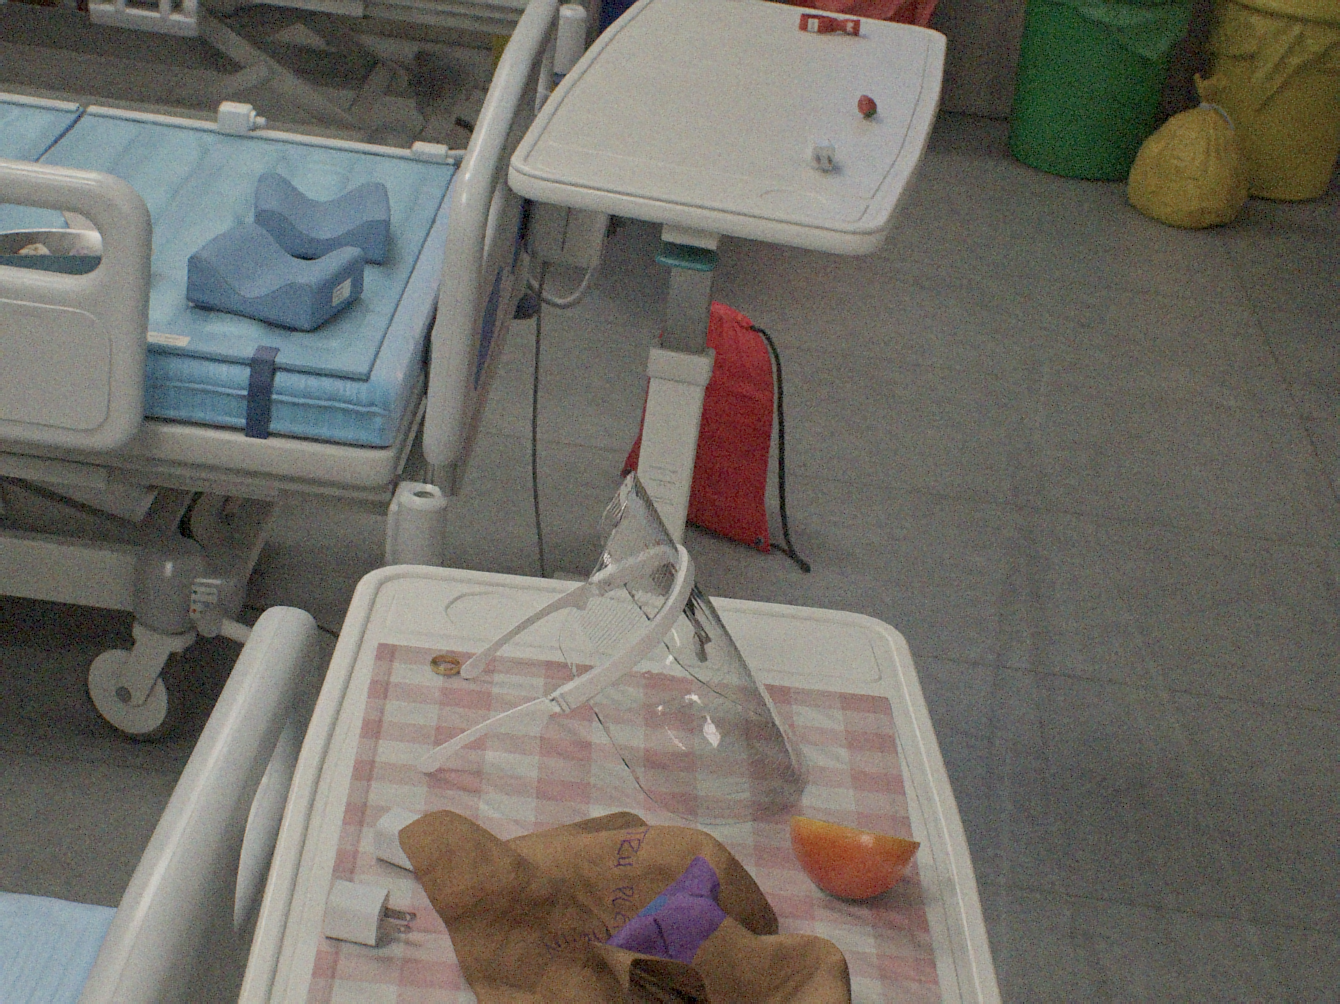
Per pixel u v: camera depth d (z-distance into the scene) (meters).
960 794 3.486
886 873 1.536
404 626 1.814
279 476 3.037
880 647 1.880
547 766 1.665
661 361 2.851
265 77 4.913
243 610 3.704
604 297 5.043
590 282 3.905
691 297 2.824
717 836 1.614
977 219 5.786
